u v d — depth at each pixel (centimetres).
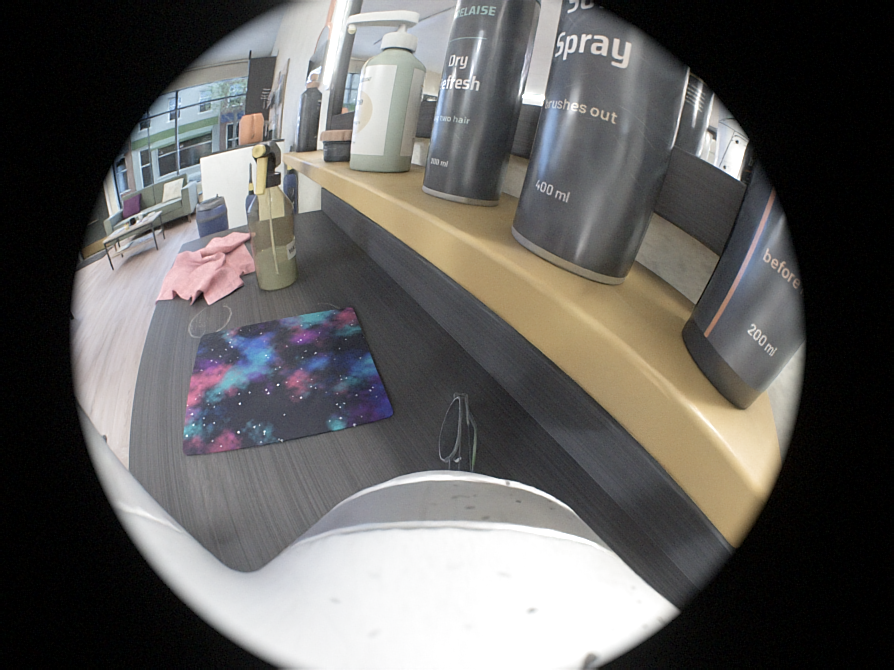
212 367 21.6
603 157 6.5
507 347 24.7
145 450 12.7
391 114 17.2
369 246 42.9
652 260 13.7
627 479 16.6
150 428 14.4
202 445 15.6
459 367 28.0
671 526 12.6
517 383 24.9
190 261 35.3
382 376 25.6
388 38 12.9
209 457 15.3
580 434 20.1
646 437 6.1
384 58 13.5
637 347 6.4
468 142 12.2
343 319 30.5
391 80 15.0
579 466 20.6
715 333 5.5
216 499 13.0
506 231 11.7
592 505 17.6
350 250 44.8
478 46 8.3
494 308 10.1
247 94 143.9
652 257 13.6
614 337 6.6
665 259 12.9
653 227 12.9
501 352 25.6
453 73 9.9
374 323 31.2
